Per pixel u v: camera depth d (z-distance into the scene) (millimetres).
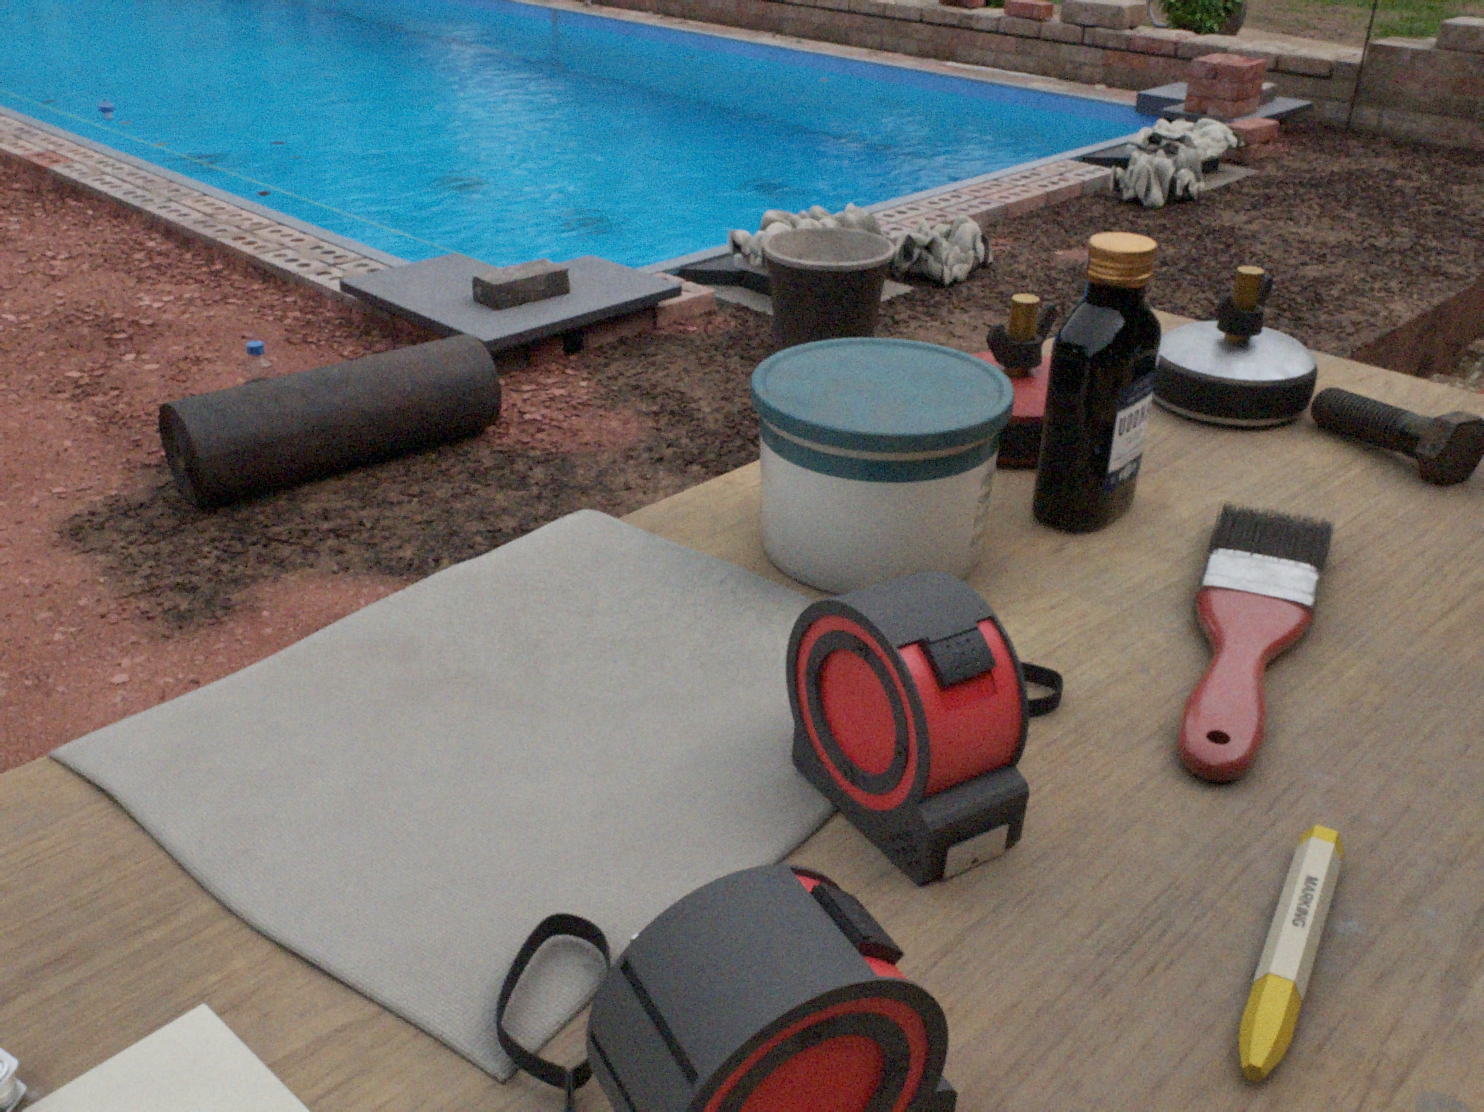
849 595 475
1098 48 6422
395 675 574
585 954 437
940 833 459
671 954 335
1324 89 5779
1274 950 429
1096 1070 403
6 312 3537
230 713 548
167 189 4429
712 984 324
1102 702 567
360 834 486
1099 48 6423
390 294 3371
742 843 484
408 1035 410
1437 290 3889
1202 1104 393
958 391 636
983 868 477
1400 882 475
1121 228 4423
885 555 623
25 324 3470
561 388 3149
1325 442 801
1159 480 753
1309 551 654
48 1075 396
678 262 3844
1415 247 4264
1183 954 444
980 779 472
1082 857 483
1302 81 5833
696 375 3247
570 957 436
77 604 2295
